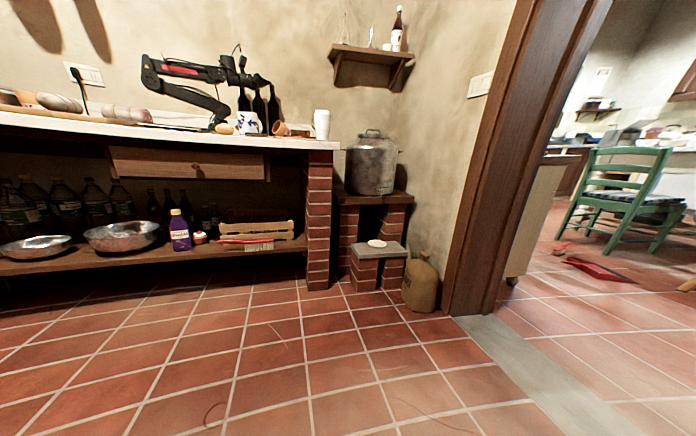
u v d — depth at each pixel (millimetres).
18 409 917
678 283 1886
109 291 1462
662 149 1968
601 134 4460
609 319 1442
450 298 1314
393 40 1557
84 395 935
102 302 1376
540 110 1034
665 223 2265
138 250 1268
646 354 1243
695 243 2646
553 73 993
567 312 1461
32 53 1339
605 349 1237
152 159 1072
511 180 1120
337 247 1626
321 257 1419
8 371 1042
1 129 980
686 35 4029
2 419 896
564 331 1315
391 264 1486
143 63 1044
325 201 1309
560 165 1394
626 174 4298
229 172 1152
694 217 2426
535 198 1435
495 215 1168
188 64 1063
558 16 928
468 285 1282
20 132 989
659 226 2246
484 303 1348
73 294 1444
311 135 1694
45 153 1426
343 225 1549
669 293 1753
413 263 1362
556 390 1012
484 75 1085
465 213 1178
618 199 2222
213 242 1412
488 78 1066
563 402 974
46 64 1356
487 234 1196
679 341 1350
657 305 1614
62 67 1367
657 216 2521
